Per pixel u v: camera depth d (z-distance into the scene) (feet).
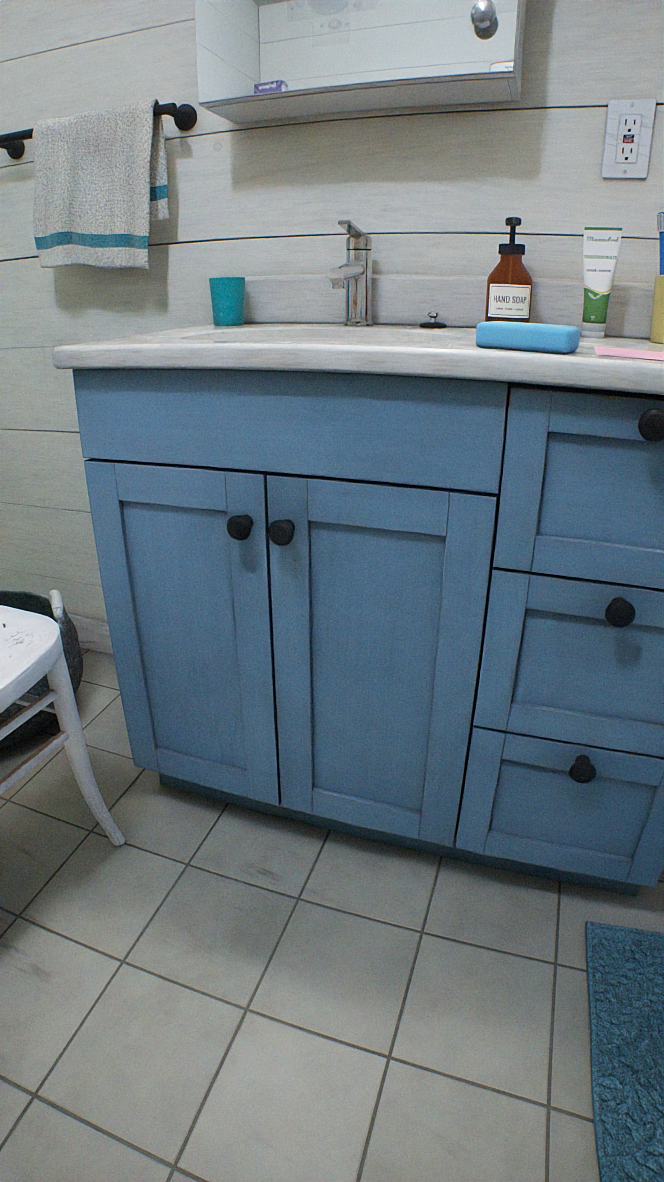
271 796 3.410
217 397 2.597
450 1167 2.095
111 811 3.805
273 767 3.316
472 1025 2.584
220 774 3.476
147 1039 2.527
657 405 2.060
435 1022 2.604
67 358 2.677
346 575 2.753
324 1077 2.395
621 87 2.827
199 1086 2.356
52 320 4.440
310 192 3.534
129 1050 2.480
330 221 3.567
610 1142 2.123
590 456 2.228
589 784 2.757
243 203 3.682
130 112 3.377
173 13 3.344
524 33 2.866
